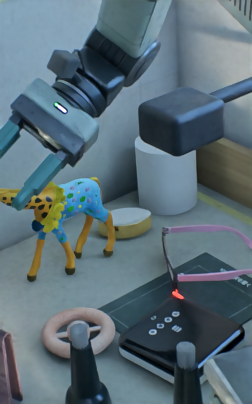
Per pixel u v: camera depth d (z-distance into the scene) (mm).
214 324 983
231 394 567
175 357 940
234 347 962
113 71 973
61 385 954
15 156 1192
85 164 1281
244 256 1159
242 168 1250
